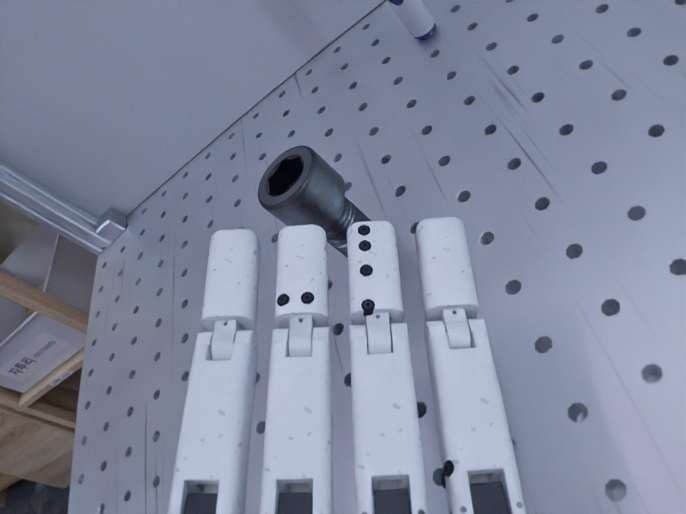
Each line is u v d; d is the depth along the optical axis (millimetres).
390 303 135
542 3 251
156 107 371
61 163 386
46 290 1024
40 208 388
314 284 139
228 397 120
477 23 274
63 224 409
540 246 190
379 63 313
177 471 109
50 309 974
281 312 136
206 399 120
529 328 177
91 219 424
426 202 235
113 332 356
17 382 1174
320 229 150
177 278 336
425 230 147
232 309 137
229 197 344
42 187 394
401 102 281
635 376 148
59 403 1364
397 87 290
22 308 1348
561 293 176
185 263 339
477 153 230
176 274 339
